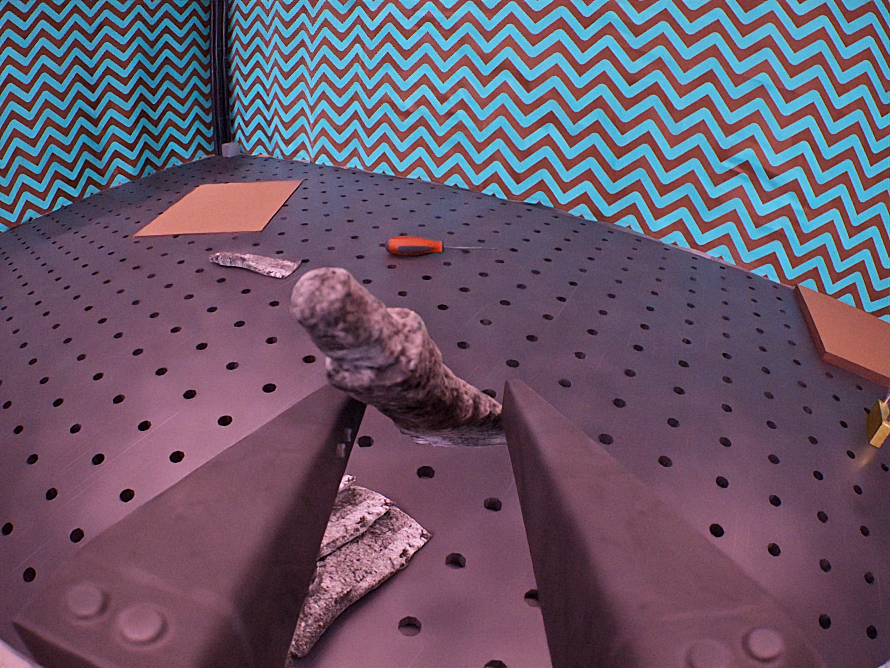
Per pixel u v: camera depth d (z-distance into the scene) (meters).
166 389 0.347
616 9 0.591
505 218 0.758
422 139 0.897
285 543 0.051
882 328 0.518
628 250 0.684
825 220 0.566
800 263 0.620
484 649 0.200
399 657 0.194
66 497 0.236
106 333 0.406
